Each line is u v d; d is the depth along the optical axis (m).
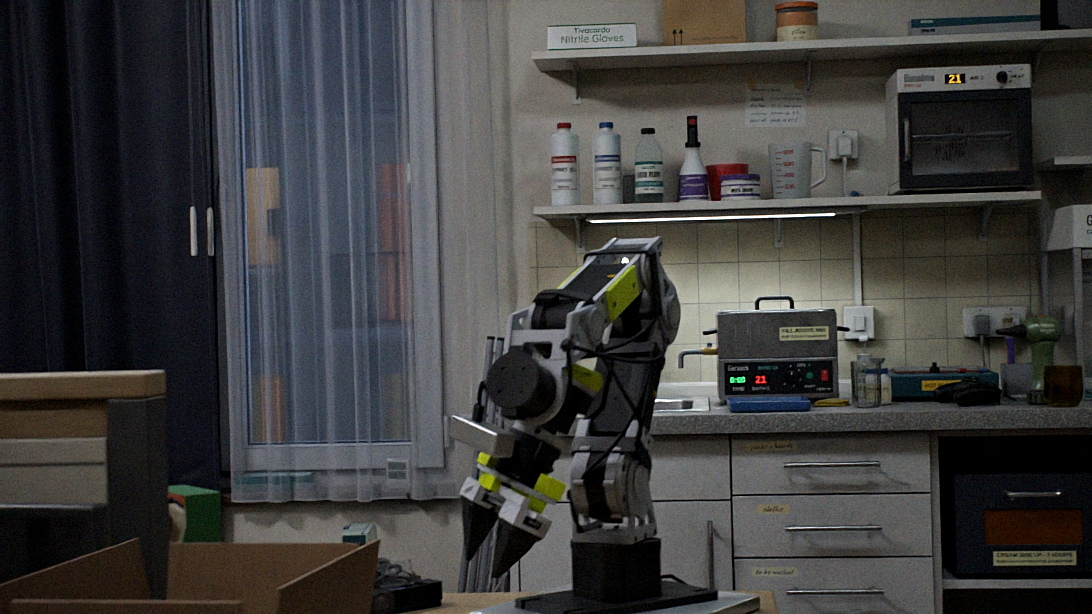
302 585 1.130
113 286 4.217
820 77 4.151
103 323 4.191
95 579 1.260
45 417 1.599
